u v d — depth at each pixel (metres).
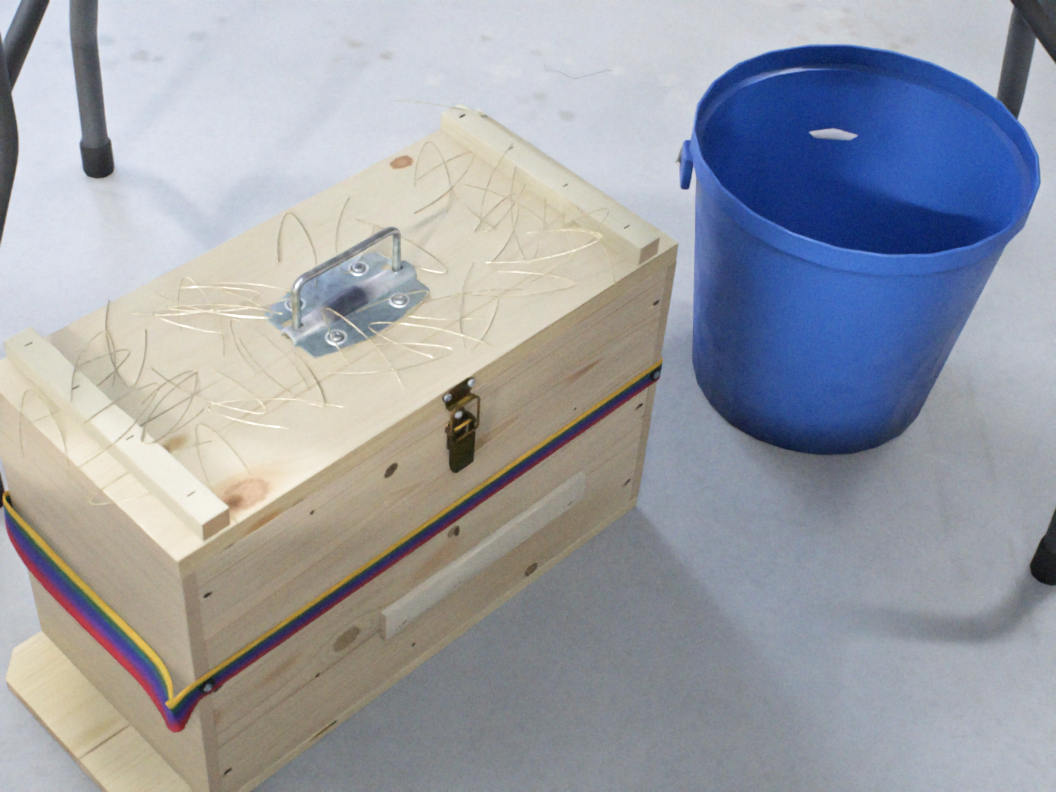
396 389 1.094
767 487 1.441
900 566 1.390
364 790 1.215
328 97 1.783
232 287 1.147
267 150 1.715
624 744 1.255
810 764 1.254
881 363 1.372
